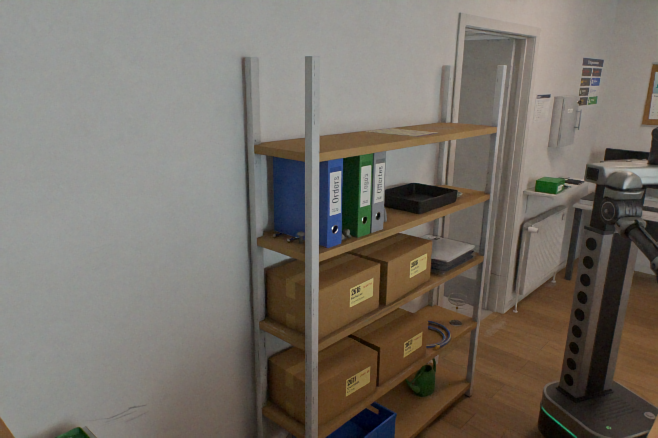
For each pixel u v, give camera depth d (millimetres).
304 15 1940
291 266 2042
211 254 1839
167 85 1584
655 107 4667
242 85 1793
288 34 1900
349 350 2189
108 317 1592
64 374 1524
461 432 2729
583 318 2487
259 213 1898
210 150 1748
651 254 1936
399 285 2216
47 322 1457
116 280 1588
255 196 1867
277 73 1899
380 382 2276
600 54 4649
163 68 1563
